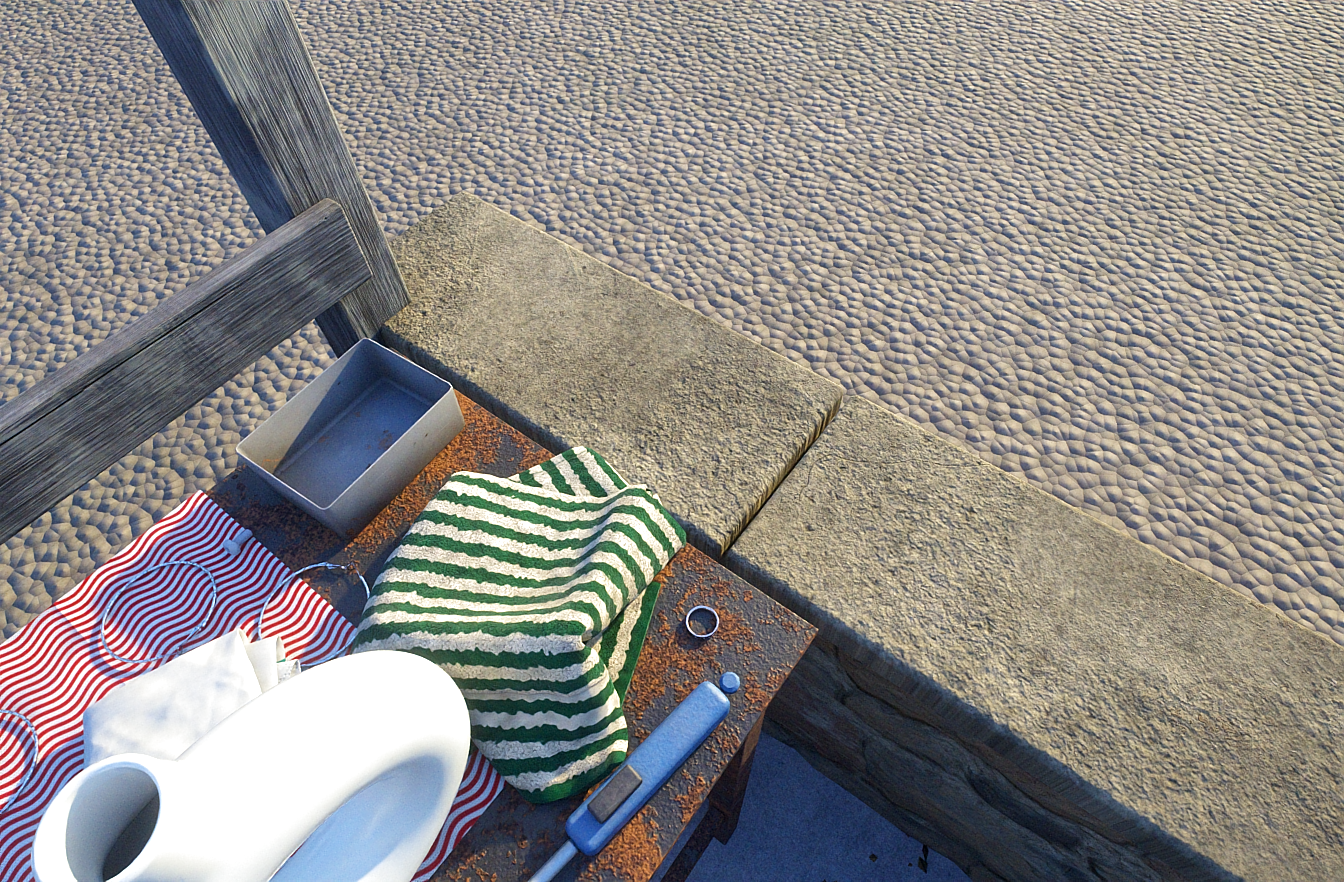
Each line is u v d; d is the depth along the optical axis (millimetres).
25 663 468
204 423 1478
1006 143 1926
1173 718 630
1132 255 1679
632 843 403
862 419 814
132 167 1966
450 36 2308
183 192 1900
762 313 1608
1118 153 1890
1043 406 1448
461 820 411
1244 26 2218
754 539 735
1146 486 1342
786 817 1047
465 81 2160
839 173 1874
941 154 1907
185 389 721
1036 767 629
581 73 2168
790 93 2081
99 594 493
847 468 779
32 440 632
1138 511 1314
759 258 1706
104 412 669
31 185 1934
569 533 484
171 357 694
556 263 968
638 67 2178
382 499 517
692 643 465
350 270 807
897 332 1567
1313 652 659
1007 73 2109
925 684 656
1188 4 2299
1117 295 1611
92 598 491
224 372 745
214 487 539
